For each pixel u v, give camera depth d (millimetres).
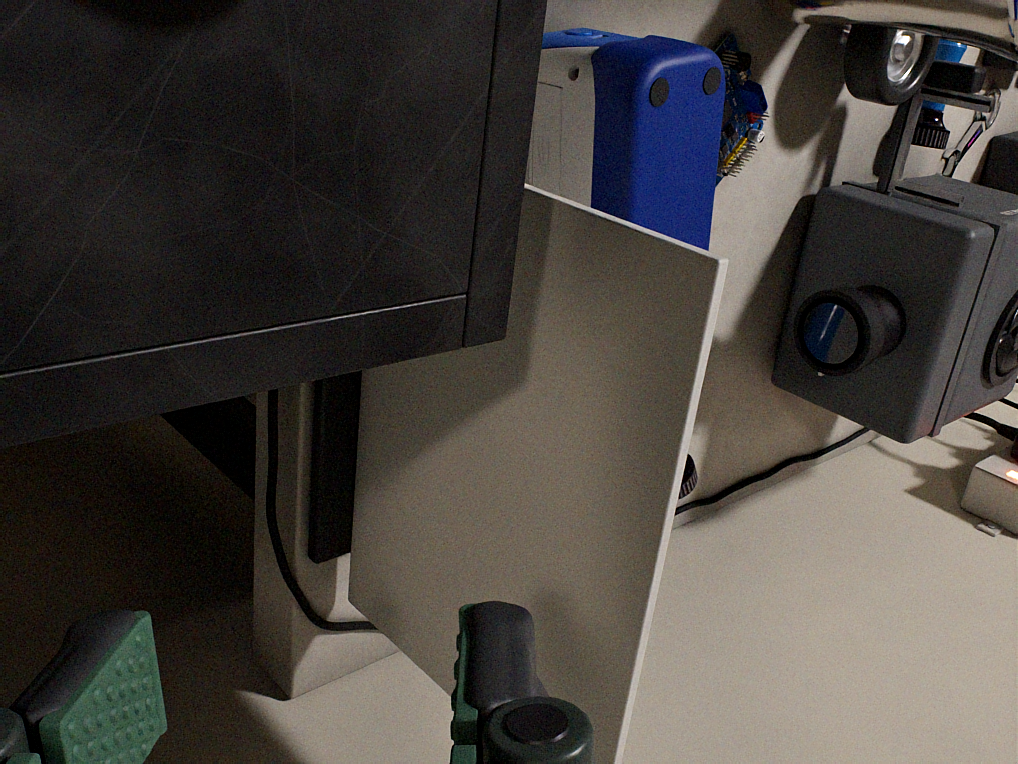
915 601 612
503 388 344
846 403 604
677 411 287
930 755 490
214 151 189
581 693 344
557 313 317
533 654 172
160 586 537
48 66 164
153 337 196
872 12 466
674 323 282
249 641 506
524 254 323
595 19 433
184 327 199
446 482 379
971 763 488
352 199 215
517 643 166
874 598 609
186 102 182
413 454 392
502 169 240
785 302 634
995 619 604
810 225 600
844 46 569
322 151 205
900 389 576
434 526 391
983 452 824
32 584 526
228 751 439
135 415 199
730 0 488
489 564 369
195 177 189
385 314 233
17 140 166
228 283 202
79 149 173
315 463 417
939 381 575
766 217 582
